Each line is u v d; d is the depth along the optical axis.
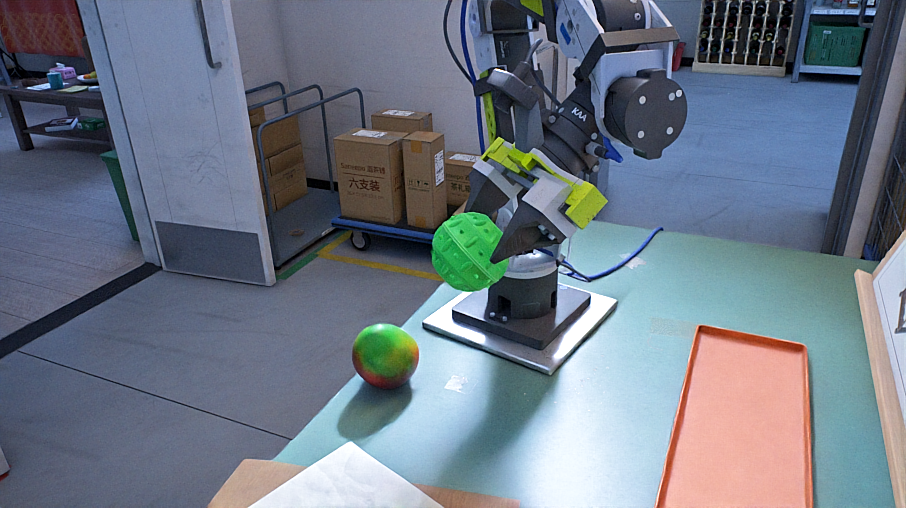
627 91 0.543
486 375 0.798
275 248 2.747
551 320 0.860
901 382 0.521
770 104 5.177
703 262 1.052
